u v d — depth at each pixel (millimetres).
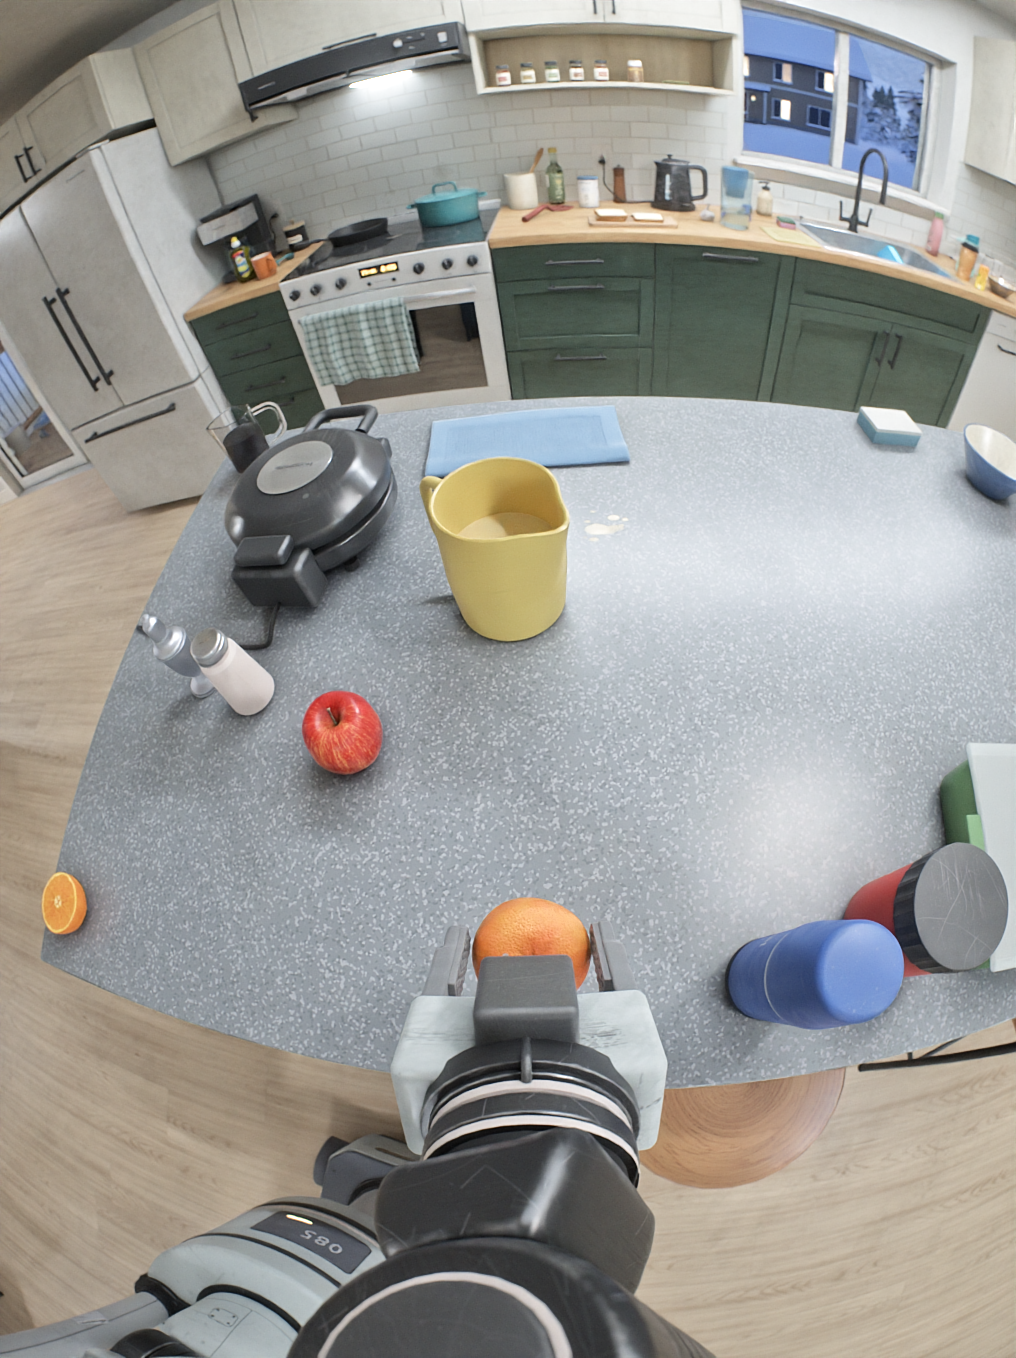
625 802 480
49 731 1754
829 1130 908
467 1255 67
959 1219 638
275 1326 264
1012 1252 474
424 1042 155
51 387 1590
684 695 525
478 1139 111
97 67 519
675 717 515
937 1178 743
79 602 2119
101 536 2365
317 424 691
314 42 823
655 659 548
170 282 1424
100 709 1770
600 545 632
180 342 1582
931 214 1314
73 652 1954
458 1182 93
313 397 1982
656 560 612
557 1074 131
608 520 651
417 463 751
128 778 545
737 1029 370
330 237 1599
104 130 775
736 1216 833
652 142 1392
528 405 800
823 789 460
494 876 459
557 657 562
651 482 680
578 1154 95
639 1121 134
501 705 541
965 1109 829
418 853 476
